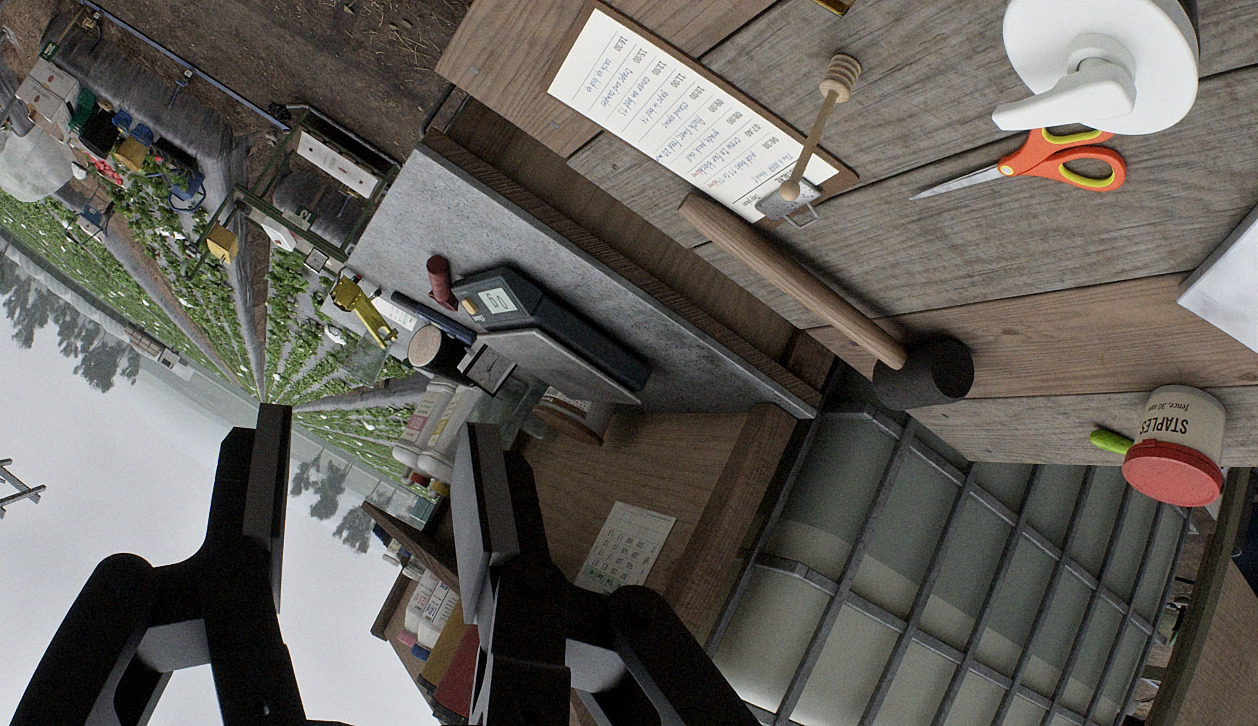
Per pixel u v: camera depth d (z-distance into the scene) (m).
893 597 1.082
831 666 1.035
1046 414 0.810
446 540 2.028
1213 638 1.505
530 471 0.172
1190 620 1.429
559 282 1.014
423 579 1.462
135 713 0.114
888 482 1.054
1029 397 0.799
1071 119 0.290
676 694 0.132
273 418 0.155
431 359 1.548
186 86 3.498
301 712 0.104
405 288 1.428
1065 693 1.249
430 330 1.577
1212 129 0.370
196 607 0.121
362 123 3.181
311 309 6.170
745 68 0.564
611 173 0.807
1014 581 1.188
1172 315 0.545
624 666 0.144
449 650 1.221
